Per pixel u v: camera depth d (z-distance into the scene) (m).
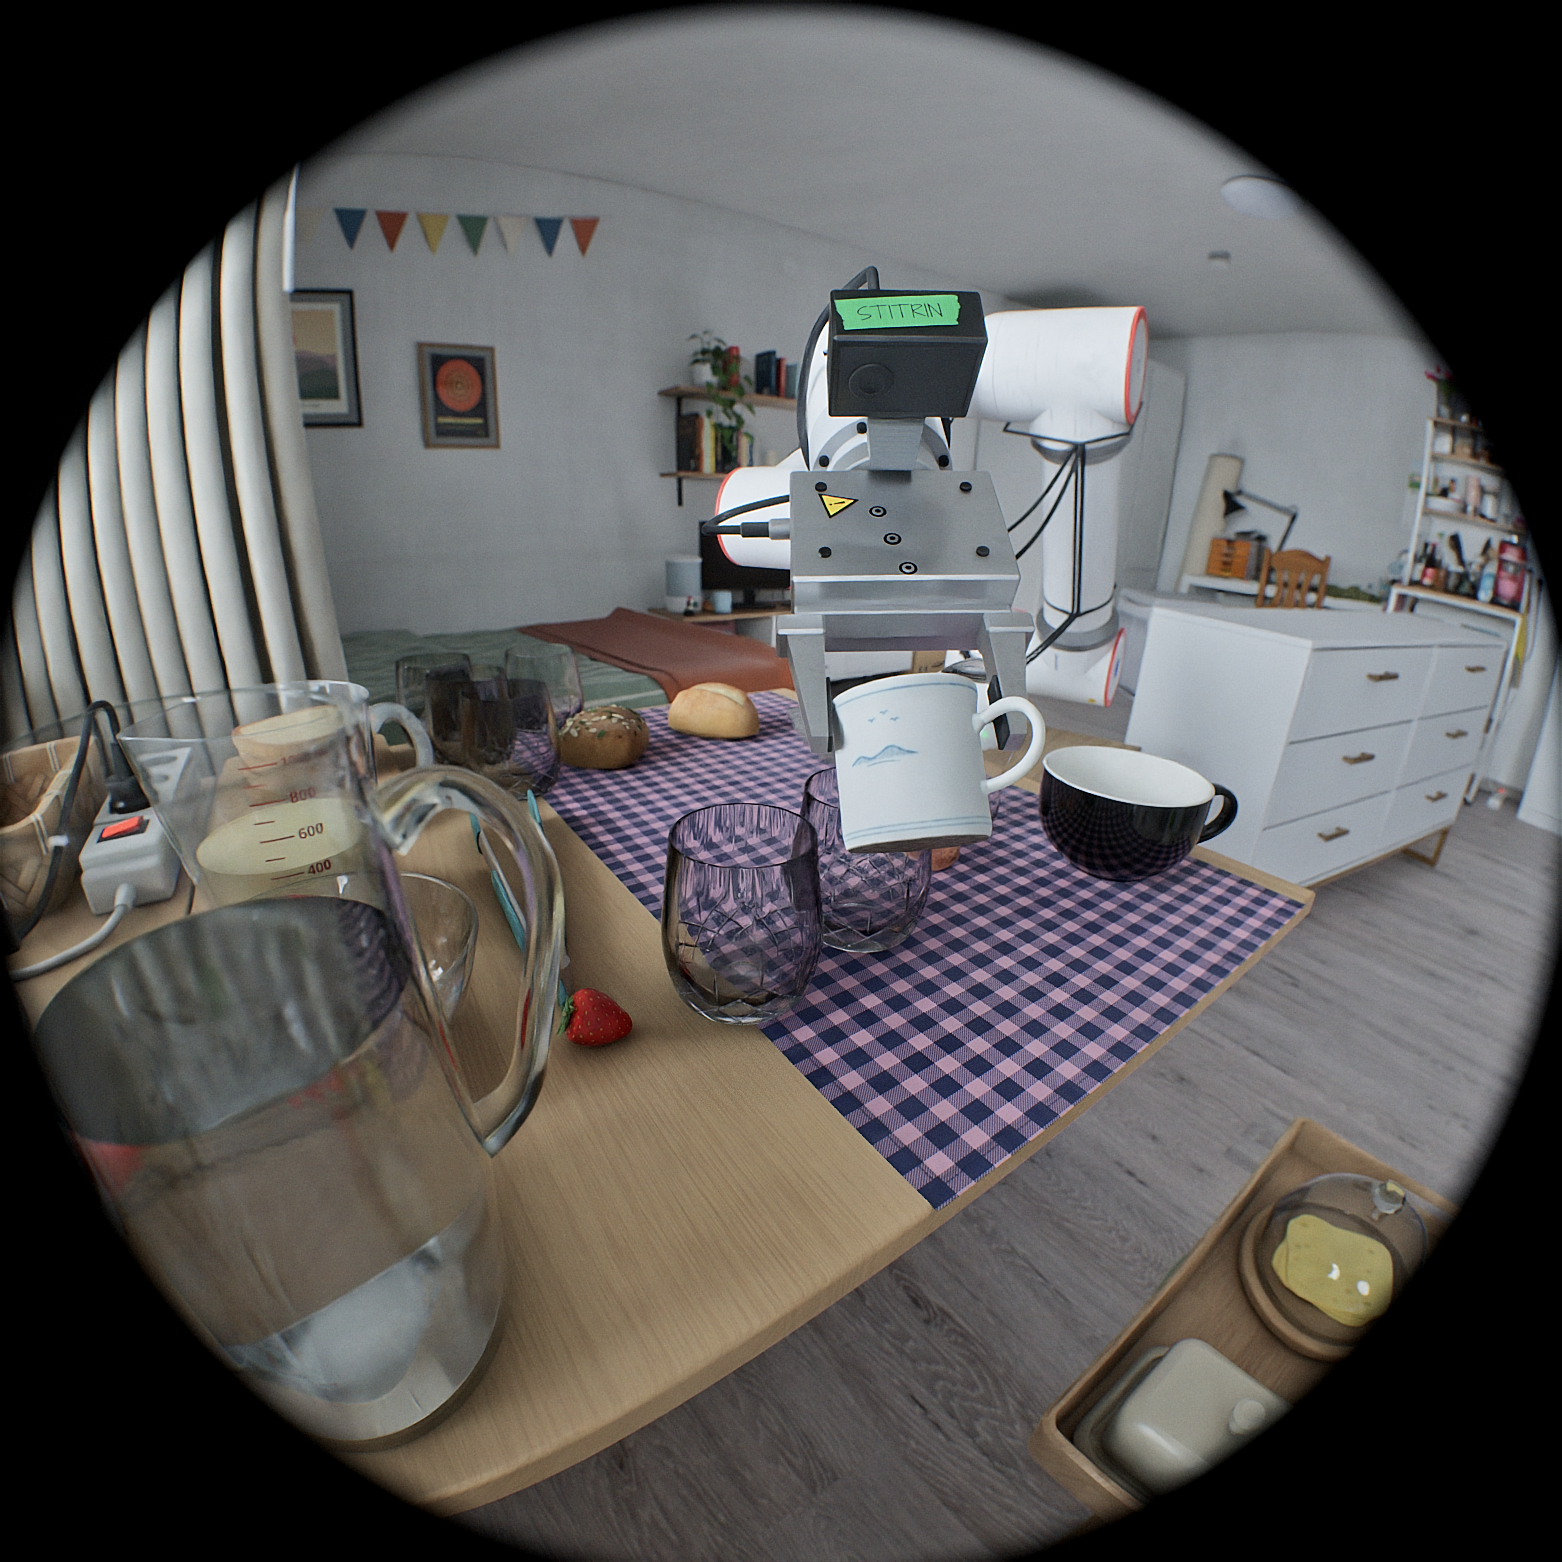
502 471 2.798
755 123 2.127
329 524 2.494
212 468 0.823
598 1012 0.321
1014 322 0.678
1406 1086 1.230
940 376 0.290
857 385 0.295
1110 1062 0.327
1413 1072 1.264
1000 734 0.284
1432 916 1.837
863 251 3.372
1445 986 1.524
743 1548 0.613
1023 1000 0.371
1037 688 1.012
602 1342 0.204
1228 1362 0.375
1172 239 2.796
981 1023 0.354
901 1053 0.333
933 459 0.353
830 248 3.265
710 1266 0.231
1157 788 0.528
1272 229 2.413
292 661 0.973
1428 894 1.959
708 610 3.329
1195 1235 0.977
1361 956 1.661
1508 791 2.786
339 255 2.172
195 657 0.890
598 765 0.663
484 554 2.873
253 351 0.810
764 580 3.441
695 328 3.042
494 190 2.376
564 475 2.951
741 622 3.592
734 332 3.153
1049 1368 0.808
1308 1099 1.223
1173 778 0.516
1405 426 3.454
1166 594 4.026
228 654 0.914
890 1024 0.352
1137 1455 0.345
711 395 2.896
